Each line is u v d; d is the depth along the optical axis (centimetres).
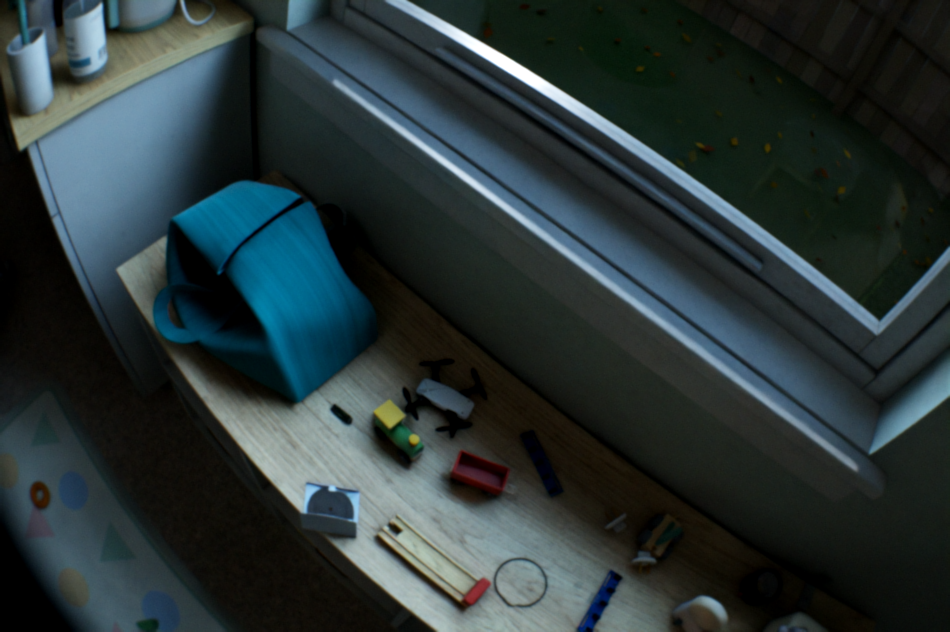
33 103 50.1
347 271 86.8
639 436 76.5
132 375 98.6
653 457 77.2
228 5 79.9
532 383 84.6
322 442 67.3
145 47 67.0
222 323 68.8
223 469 110.9
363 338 76.7
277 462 63.2
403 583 57.9
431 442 72.3
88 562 77.5
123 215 77.5
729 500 72.6
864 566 63.0
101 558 80.2
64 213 64.4
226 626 84.4
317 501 61.0
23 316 108.7
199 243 65.9
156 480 101.4
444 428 71.7
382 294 86.0
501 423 77.3
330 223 92.1
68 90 56.4
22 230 124.9
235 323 70.5
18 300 110.6
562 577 63.8
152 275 73.7
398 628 94.7
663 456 75.8
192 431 113.8
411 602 56.4
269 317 63.0
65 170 61.0
